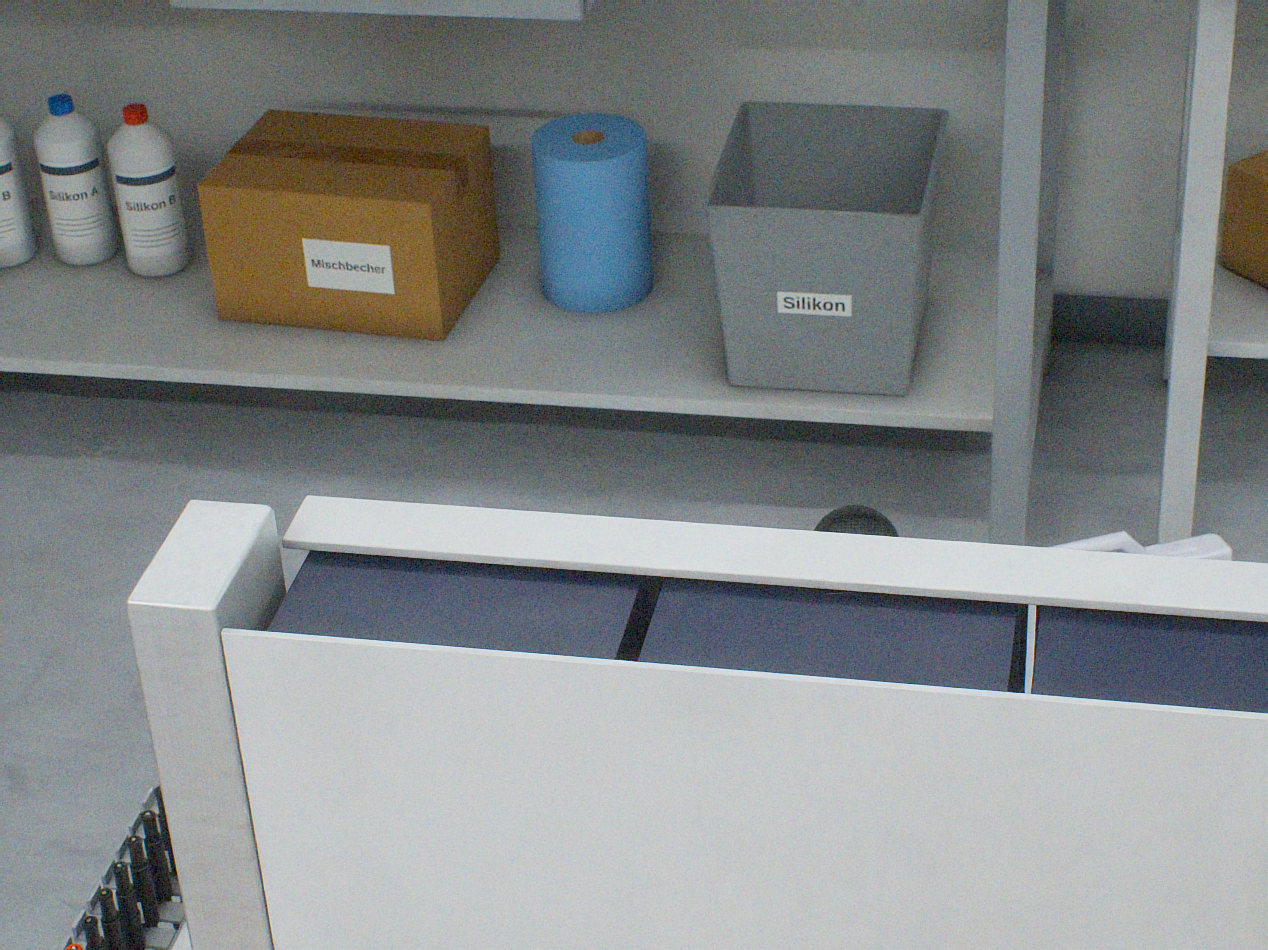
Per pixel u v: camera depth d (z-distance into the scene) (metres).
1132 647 0.752
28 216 3.475
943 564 0.783
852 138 3.198
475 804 0.780
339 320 3.271
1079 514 3.155
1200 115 2.720
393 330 3.256
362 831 0.796
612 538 0.804
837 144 3.206
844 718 0.733
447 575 0.802
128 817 2.741
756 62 3.404
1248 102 3.296
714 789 0.758
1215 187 2.761
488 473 3.304
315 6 2.704
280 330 3.291
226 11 3.522
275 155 3.280
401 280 3.211
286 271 3.251
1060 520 3.146
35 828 2.733
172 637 0.767
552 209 3.229
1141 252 3.443
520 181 3.575
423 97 3.534
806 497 3.219
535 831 0.782
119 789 2.783
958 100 3.376
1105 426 3.330
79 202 3.421
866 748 0.738
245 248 3.249
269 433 3.418
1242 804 0.721
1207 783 0.720
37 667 2.985
